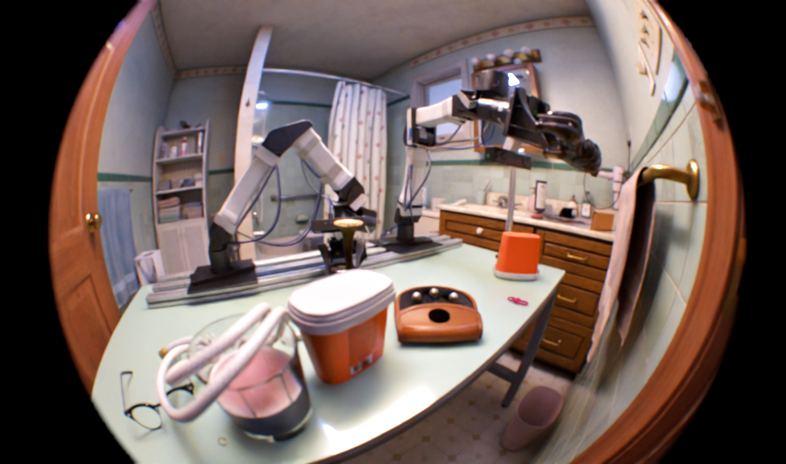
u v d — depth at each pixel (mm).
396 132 2407
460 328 347
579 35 731
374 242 855
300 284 559
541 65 1081
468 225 1314
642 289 280
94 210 201
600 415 184
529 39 1060
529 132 320
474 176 1747
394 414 213
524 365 726
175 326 274
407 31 1499
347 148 1973
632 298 240
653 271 231
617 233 427
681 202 124
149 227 1108
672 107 91
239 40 1157
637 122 393
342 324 226
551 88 1090
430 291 454
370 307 256
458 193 1897
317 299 247
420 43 1708
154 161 1105
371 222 671
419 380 272
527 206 1419
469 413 794
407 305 427
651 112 216
